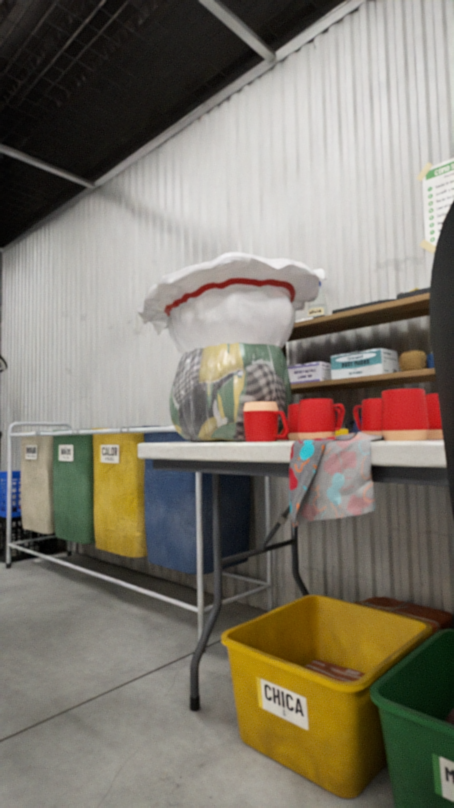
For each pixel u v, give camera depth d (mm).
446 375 221
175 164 2614
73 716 1306
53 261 3550
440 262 206
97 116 3403
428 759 857
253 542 2111
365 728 1008
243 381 1294
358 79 1851
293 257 2035
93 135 3432
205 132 2434
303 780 1047
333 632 1449
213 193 2376
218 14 1897
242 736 1178
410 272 1665
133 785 1042
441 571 1557
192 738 1200
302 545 1935
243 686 1166
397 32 1733
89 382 3149
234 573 2184
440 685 1151
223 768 1089
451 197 1577
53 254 3555
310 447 996
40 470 2679
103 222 3083
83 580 2564
